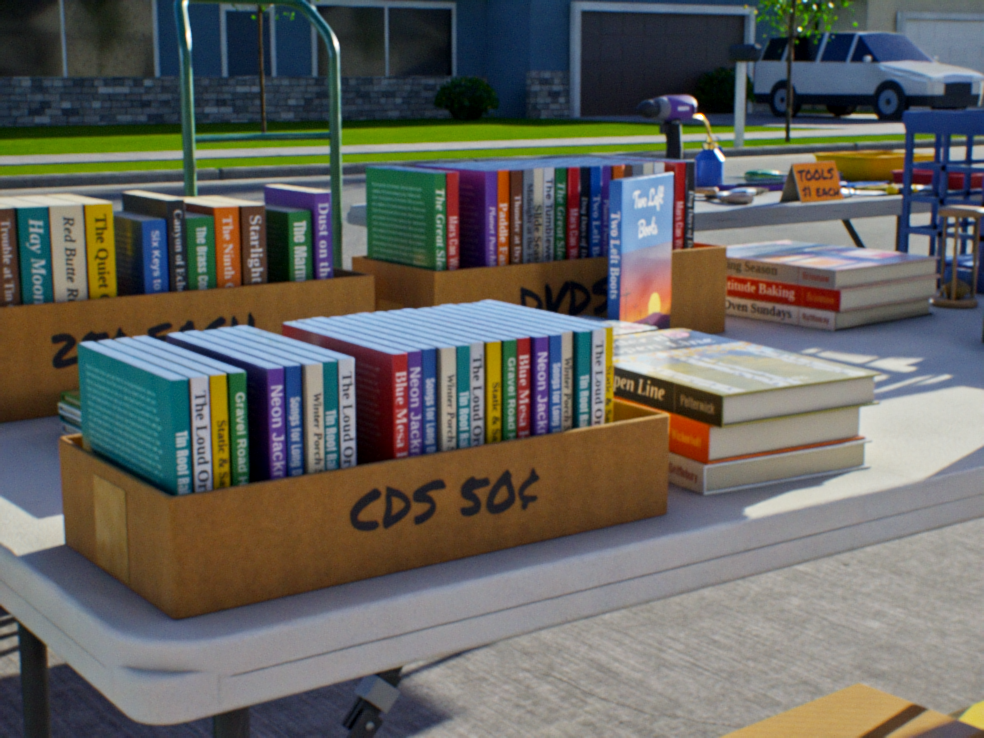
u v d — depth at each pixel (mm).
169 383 832
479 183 1570
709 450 1086
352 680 2662
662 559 993
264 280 1451
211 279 1422
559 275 1619
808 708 1954
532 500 971
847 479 1132
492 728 2467
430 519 929
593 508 1002
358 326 1007
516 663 2737
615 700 2576
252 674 831
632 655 2774
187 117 3101
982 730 1890
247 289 1429
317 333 981
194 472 847
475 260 1591
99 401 923
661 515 1041
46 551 965
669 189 1621
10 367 1313
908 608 3017
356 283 1495
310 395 878
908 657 2765
